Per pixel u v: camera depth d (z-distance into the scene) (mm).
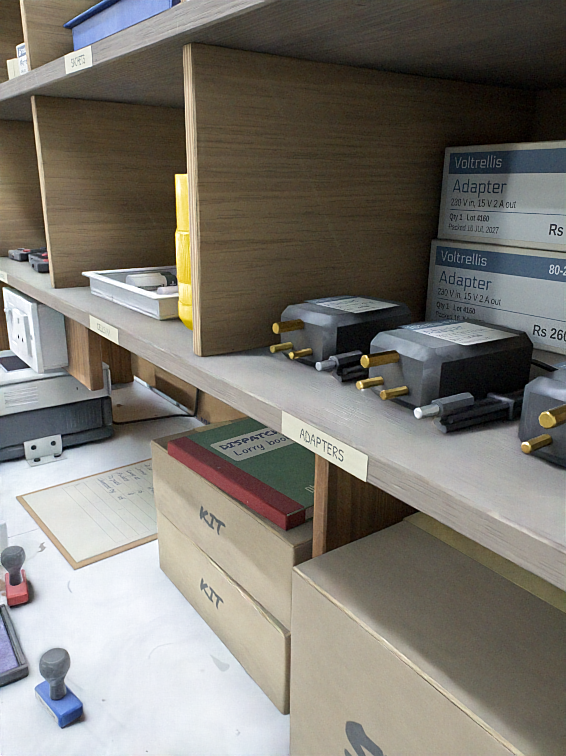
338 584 415
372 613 388
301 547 518
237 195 406
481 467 264
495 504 234
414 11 296
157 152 700
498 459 271
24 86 596
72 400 1074
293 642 449
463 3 283
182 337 475
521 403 318
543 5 287
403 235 502
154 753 524
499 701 325
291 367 401
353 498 501
